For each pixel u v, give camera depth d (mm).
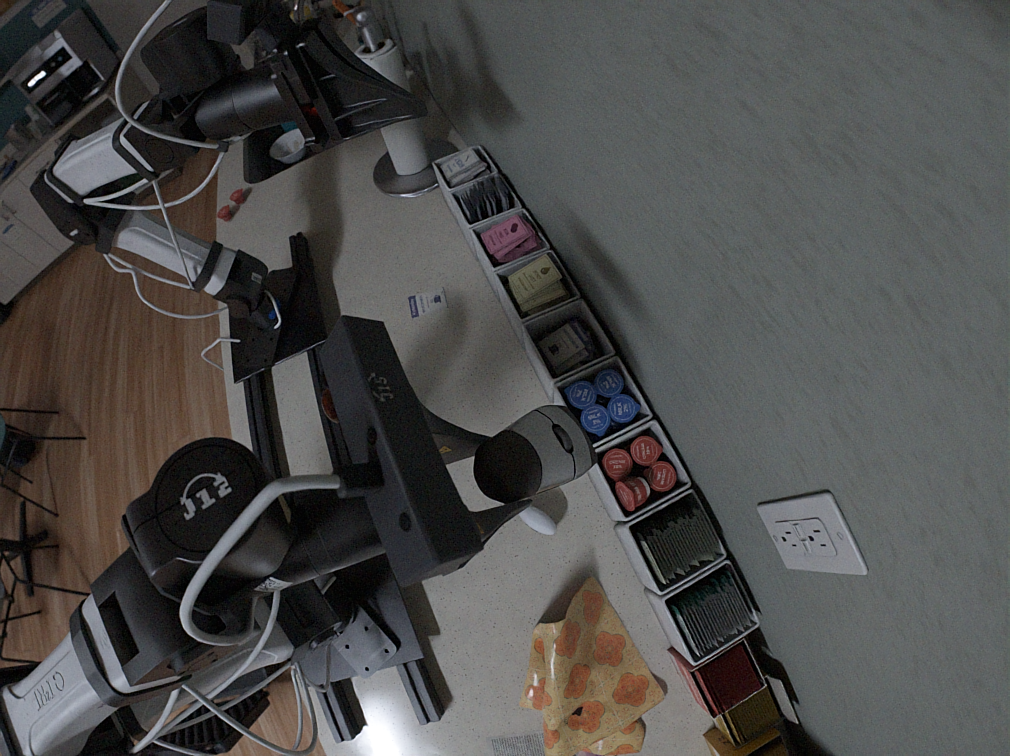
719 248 265
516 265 602
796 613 319
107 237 408
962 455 127
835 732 274
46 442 1711
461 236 761
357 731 447
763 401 284
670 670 454
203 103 278
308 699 325
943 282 118
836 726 271
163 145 292
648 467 507
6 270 2007
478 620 510
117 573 165
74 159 299
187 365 1769
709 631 384
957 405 126
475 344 671
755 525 357
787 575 321
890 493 180
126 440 1649
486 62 509
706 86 200
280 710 1146
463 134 850
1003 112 66
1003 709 92
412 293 723
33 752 112
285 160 1134
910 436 158
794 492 279
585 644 446
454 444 299
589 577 511
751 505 354
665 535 424
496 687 471
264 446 608
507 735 442
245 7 182
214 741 766
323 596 410
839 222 161
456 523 153
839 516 226
